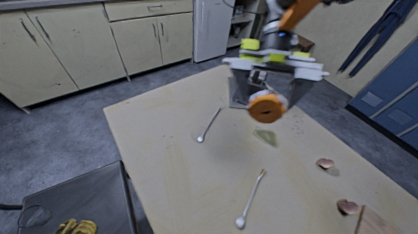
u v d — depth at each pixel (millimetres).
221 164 531
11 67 1087
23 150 1143
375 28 1640
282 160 567
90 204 607
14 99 1217
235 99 719
